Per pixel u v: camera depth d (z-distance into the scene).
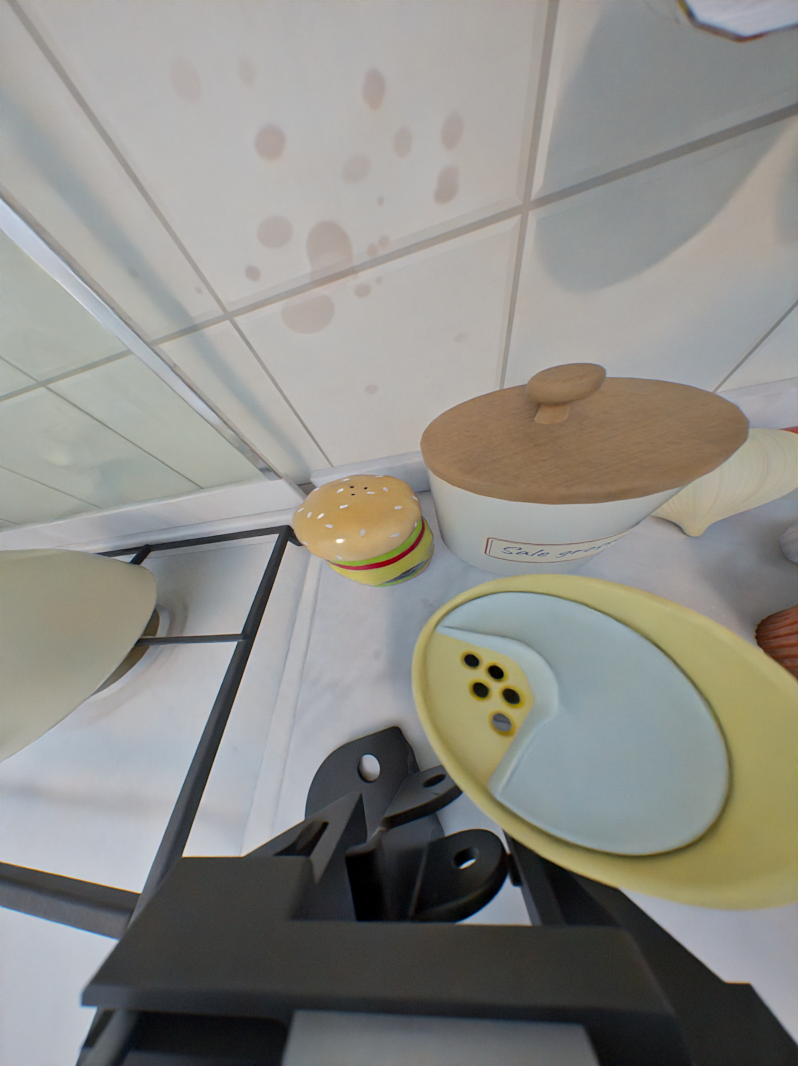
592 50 0.075
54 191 0.096
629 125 0.086
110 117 0.083
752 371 0.162
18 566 0.153
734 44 0.075
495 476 0.086
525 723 0.051
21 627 0.132
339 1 0.069
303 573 0.237
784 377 0.166
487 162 0.092
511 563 0.137
